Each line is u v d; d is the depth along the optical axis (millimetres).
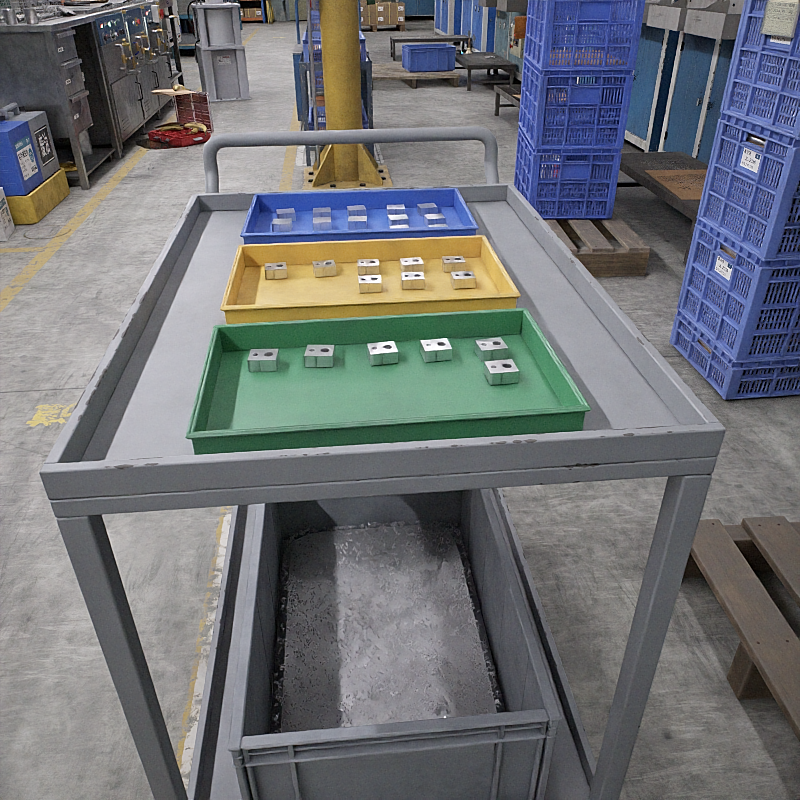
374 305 843
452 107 6671
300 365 768
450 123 6012
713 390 2257
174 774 816
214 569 1606
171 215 3870
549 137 3322
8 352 2515
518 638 987
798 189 1874
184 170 4712
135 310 829
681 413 667
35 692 1338
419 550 1350
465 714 1055
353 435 623
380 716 1053
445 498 1412
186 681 1356
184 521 1745
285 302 911
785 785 1177
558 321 864
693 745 1238
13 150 3585
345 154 4272
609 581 1566
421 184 4371
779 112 1858
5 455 1986
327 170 4295
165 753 784
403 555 1338
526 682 954
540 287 955
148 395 723
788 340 2099
